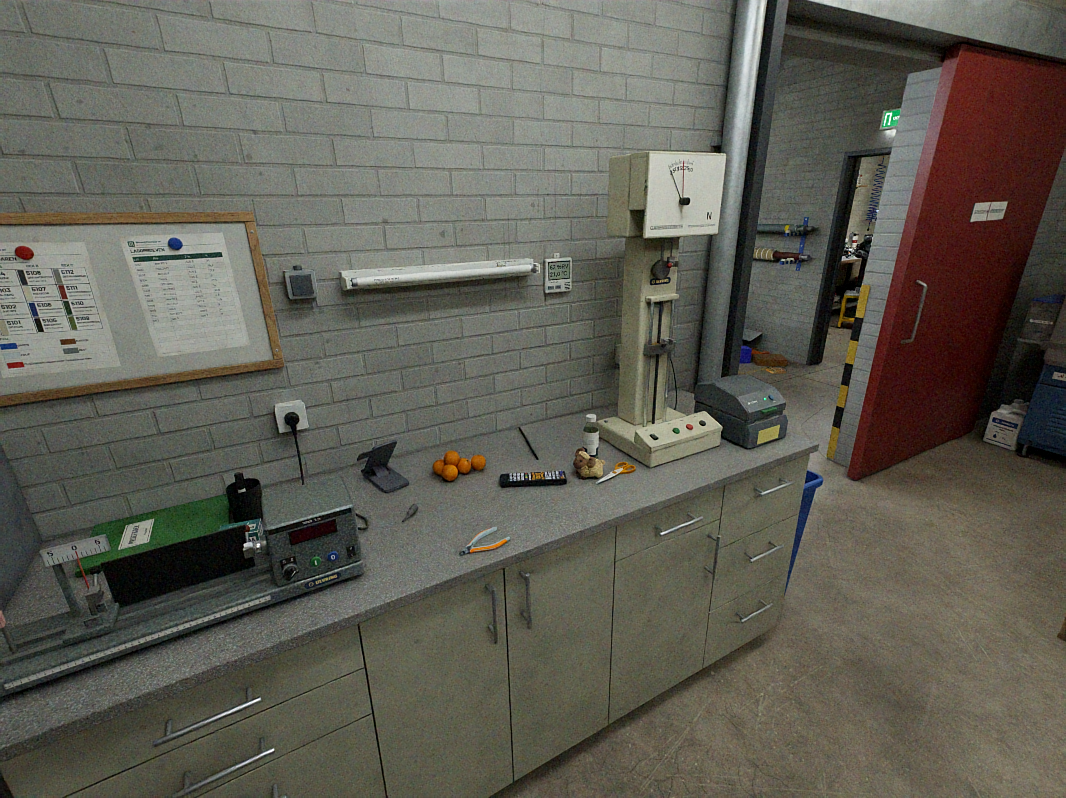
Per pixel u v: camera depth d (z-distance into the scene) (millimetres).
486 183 1637
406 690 1240
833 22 2129
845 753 1703
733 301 2228
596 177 1825
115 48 1150
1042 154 3175
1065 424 3348
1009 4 2489
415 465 1693
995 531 2810
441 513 1427
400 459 1735
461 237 1649
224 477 1516
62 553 950
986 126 2786
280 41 1283
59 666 935
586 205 1839
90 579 1204
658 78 1830
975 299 3335
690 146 1987
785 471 1785
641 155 1434
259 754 1051
